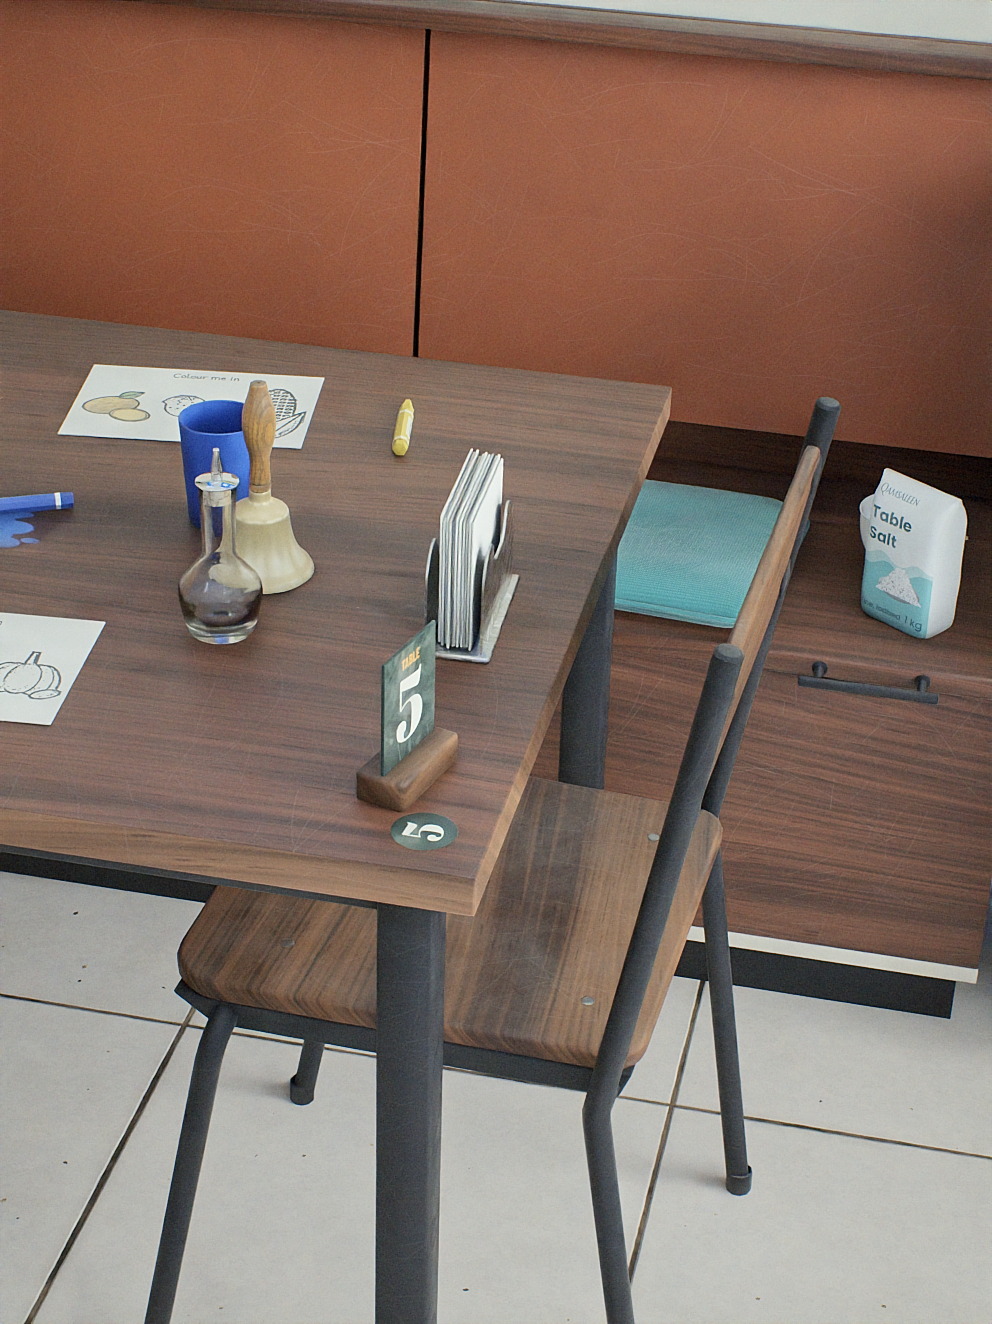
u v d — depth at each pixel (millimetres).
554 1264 2404
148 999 2734
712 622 2524
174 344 2370
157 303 2857
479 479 1893
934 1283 2396
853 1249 2433
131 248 2835
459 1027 1985
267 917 2101
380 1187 1839
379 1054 1778
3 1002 2723
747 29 2599
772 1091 2630
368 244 2778
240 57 2725
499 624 1921
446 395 2288
